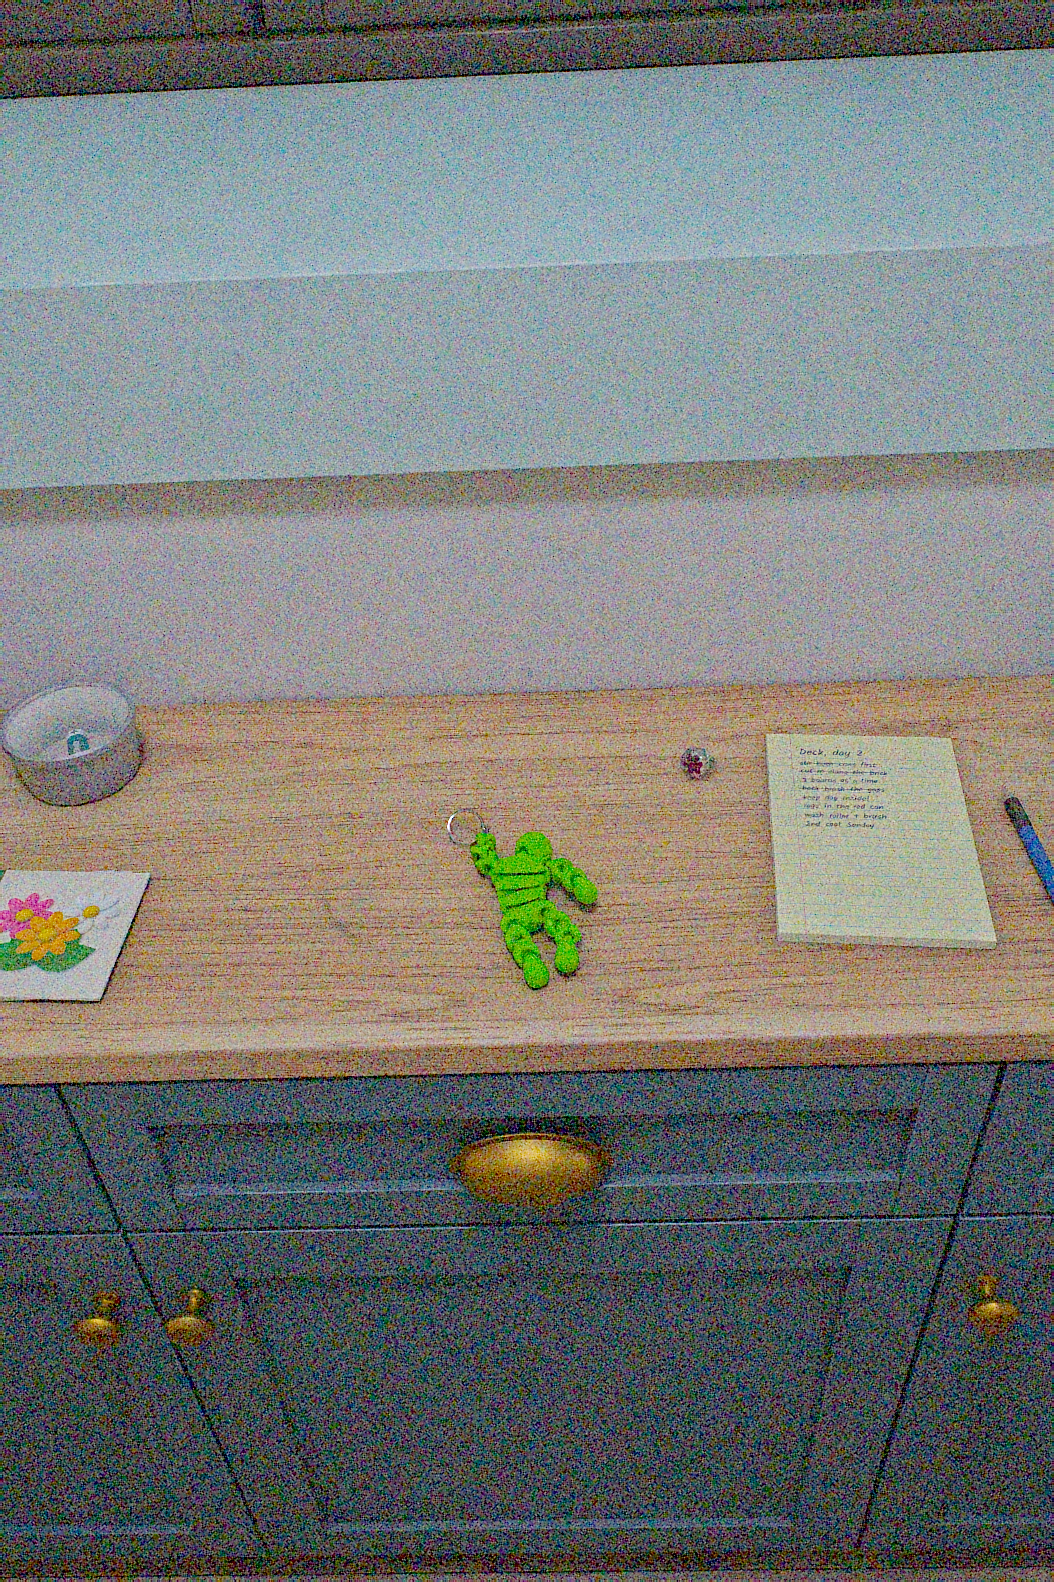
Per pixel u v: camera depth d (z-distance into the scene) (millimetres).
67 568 942
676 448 858
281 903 850
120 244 839
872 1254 910
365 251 810
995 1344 992
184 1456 1128
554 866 834
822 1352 1018
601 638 979
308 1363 1034
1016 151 898
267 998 792
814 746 930
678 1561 1337
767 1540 1241
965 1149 828
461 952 812
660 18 1097
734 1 1089
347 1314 984
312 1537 1242
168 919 844
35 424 850
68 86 1119
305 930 832
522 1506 1212
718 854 866
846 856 848
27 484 877
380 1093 794
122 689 949
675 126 976
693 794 910
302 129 1014
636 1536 1237
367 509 911
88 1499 1207
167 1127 831
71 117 1070
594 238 809
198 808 923
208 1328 927
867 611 962
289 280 789
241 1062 772
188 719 999
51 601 961
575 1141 821
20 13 1097
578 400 837
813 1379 1047
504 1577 1333
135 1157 839
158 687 1011
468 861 871
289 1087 791
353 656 991
